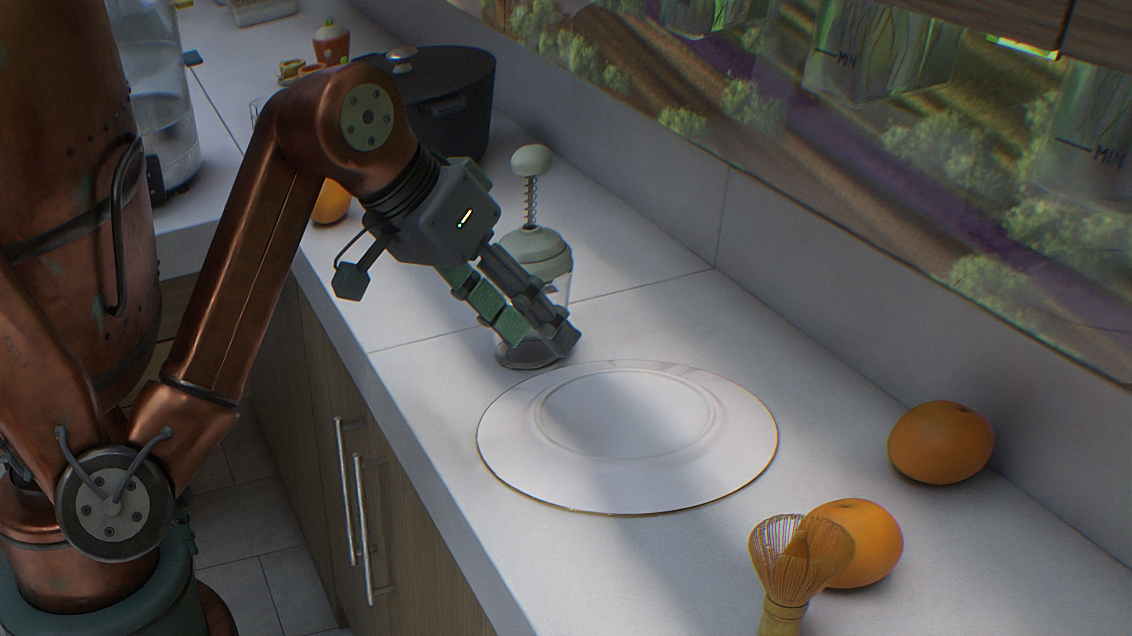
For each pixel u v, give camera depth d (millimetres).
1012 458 855
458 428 1080
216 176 1776
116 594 1428
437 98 1455
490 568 930
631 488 937
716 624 814
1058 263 775
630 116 1322
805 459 936
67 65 968
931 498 868
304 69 2012
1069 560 791
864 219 962
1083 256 753
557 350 911
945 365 902
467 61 1534
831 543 782
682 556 877
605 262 1280
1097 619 746
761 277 1132
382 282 1360
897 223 923
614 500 936
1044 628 749
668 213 1288
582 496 949
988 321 846
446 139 1500
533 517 952
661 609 837
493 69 1494
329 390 1622
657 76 1246
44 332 876
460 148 1519
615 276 1249
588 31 1384
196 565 2467
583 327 1178
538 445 1000
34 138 964
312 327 1638
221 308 865
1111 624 740
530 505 966
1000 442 863
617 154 1378
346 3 2464
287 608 2290
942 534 836
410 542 1303
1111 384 752
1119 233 722
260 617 2286
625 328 1159
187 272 1687
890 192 923
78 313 1077
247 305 873
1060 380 792
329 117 770
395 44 2138
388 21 2203
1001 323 833
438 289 1315
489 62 1516
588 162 1464
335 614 2214
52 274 1037
